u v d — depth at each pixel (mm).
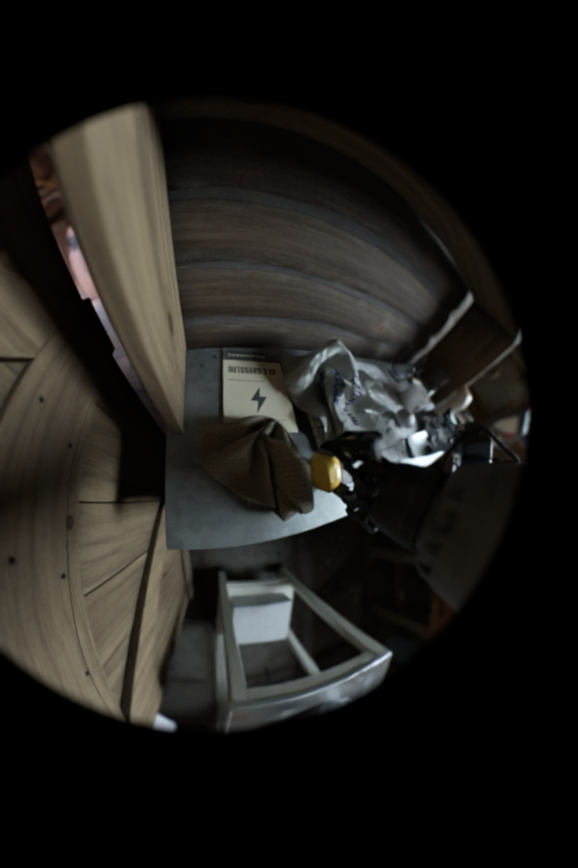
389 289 195
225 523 196
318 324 338
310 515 194
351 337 361
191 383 318
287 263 213
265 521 195
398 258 124
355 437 129
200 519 199
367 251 144
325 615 219
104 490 226
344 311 284
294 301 283
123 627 110
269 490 190
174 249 190
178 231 160
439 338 251
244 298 284
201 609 559
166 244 134
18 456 77
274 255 201
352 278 208
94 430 229
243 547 776
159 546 353
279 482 185
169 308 177
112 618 105
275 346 405
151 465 492
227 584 528
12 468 68
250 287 261
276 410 283
